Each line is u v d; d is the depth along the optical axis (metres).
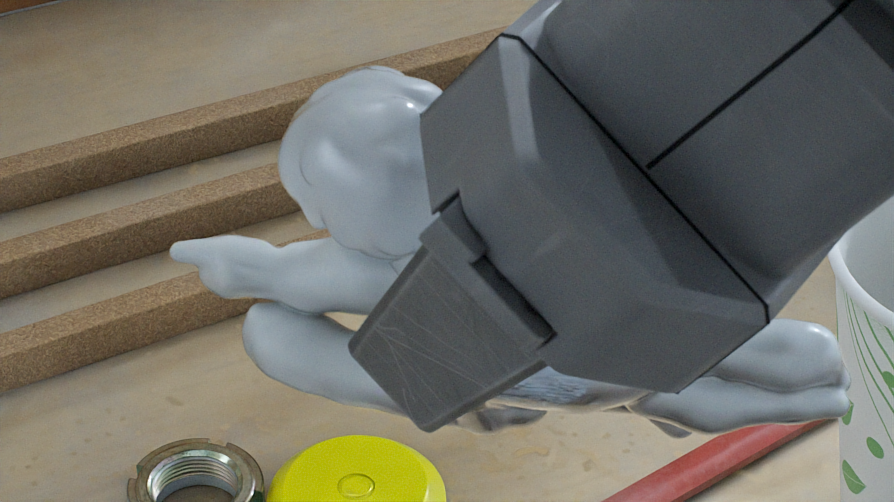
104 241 0.813
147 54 0.908
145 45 0.912
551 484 0.747
